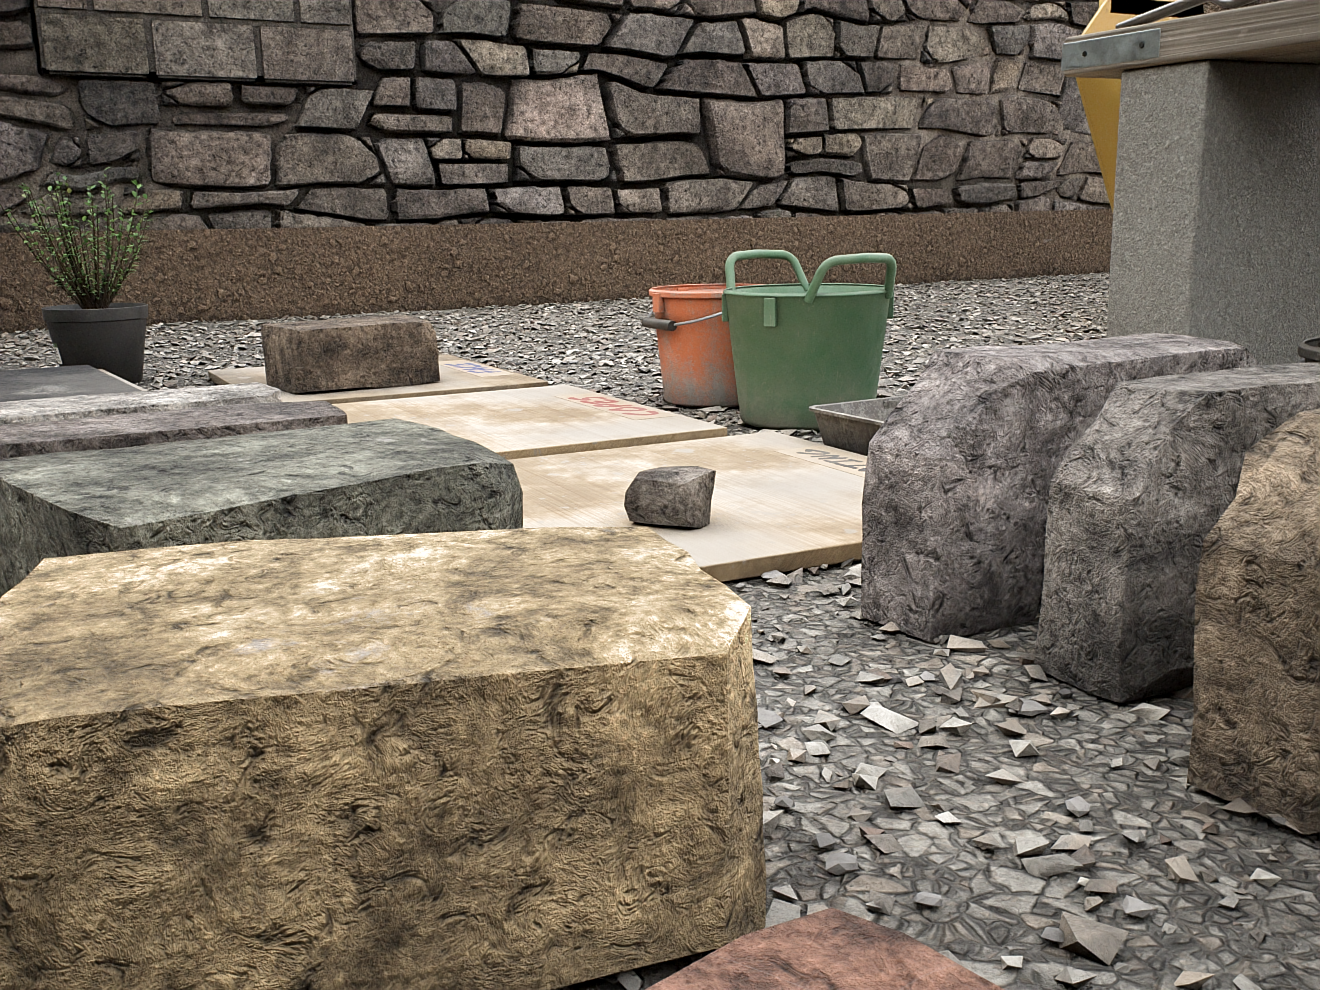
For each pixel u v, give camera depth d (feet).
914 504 3.175
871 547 3.324
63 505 2.627
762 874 1.899
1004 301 14.181
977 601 3.206
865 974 1.336
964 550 3.157
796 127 16.384
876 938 1.405
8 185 12.378
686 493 4.048
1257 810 2.270
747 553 3.807
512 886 1.691
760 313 6.072
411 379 7.657
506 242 14.737
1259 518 2.240
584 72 15.087
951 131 17.644
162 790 1.510
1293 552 2.157
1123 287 4.218
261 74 13.200
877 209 17.272
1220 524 2.288
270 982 1.606
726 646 1.740
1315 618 2.131
